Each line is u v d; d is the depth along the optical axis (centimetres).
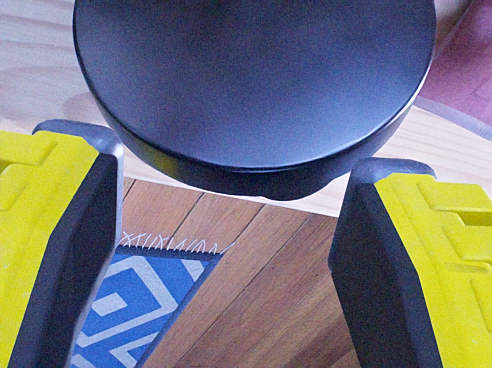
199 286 173.5
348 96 11.9
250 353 213.5
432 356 6.8
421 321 7.2
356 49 12.3
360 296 9.1
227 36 12.4
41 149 8.8
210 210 150.2
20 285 6.8
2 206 7.7
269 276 178.9
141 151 12.1
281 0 12.8
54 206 8.0
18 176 8.3
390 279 8.1
